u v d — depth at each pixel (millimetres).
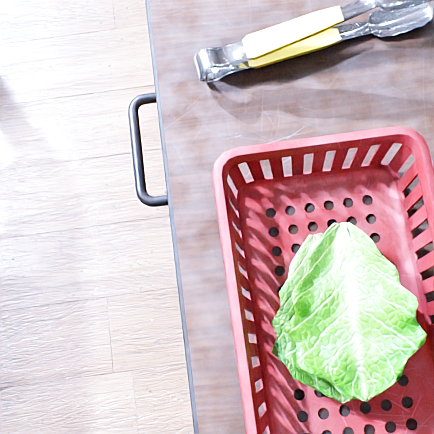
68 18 1477
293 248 594
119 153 1389
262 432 513
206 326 578
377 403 554
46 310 1307
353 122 624
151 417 1249
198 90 637
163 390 1261
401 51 641
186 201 608
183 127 627
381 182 604
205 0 662
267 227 596
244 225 595
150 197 686
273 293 581
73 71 1442
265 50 611
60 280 1322
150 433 1241
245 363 515
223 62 618
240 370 514
